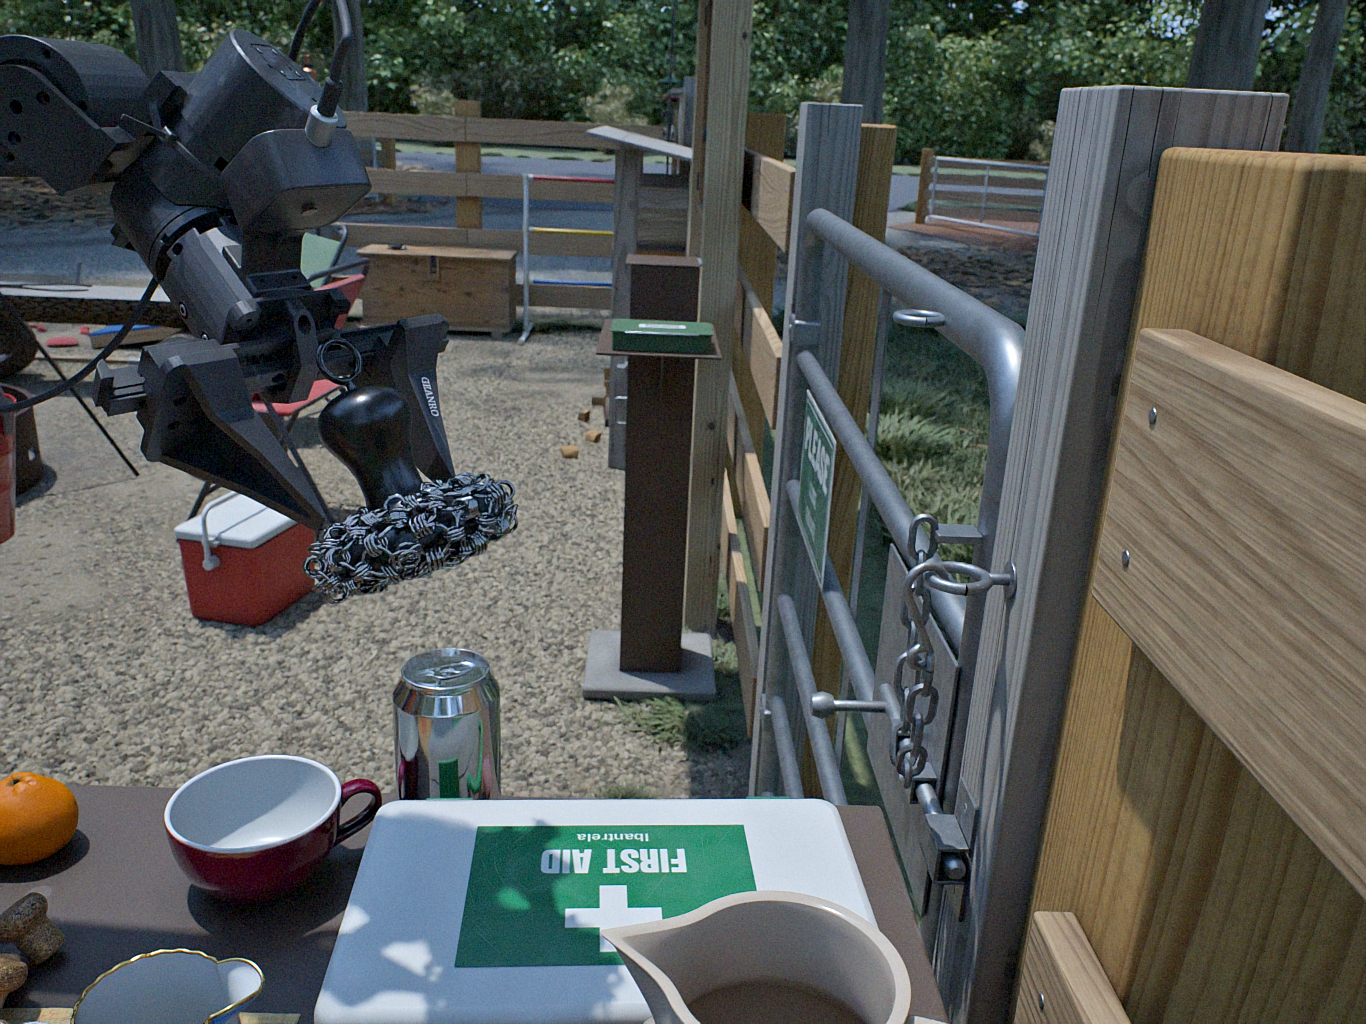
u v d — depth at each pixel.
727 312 2.797
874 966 0.423
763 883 0.593
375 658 2.847
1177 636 0.483
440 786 0.684
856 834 0.763
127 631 2.928
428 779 0.683
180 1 37.794
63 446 4.378
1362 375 0.473
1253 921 0.567
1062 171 0.641
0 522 2.040
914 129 37.488
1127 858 0.580
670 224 5.168
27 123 0.496
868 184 1.893
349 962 0.525
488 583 3.321
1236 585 0.436
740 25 2.577
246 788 0.720
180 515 3.731
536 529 3.768
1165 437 0.501
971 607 0.791
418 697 0.673
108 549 3.431
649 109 36.086
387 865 0.593
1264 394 0.421
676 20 37.136
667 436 2.561
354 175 0.468
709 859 0.610
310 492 0.466
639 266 2.432
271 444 0.466
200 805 0.699
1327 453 0.381
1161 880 0.558
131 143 0.509
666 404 2.536
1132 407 0.536
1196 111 0.571
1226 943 0.572
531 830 0.627
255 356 0.497
